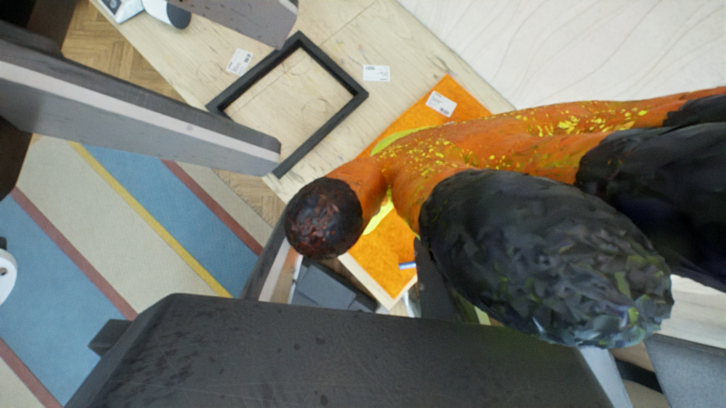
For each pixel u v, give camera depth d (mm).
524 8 507
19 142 69
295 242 76
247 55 651
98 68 1415
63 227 1257
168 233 1284
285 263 80
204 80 632
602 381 898
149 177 1325
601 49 465
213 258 1277
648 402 1041
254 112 626
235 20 94
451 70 682
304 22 678
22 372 1143
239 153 73
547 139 66
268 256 79
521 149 71
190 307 51
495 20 562
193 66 637
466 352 52
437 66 681
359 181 96
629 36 427
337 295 1108
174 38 647
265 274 73
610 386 895
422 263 107
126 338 52
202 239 1289
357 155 624
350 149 626
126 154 1338
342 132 632
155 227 1285
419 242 115
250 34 99
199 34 653
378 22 693
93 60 1421
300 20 679
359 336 52
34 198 1272
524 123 92
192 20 658
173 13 607
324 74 656
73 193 1288
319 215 73
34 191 1277
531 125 92
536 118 94
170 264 1260
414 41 690
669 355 746
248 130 74
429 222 51
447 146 93
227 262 1278
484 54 637
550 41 515
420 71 675
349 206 79
